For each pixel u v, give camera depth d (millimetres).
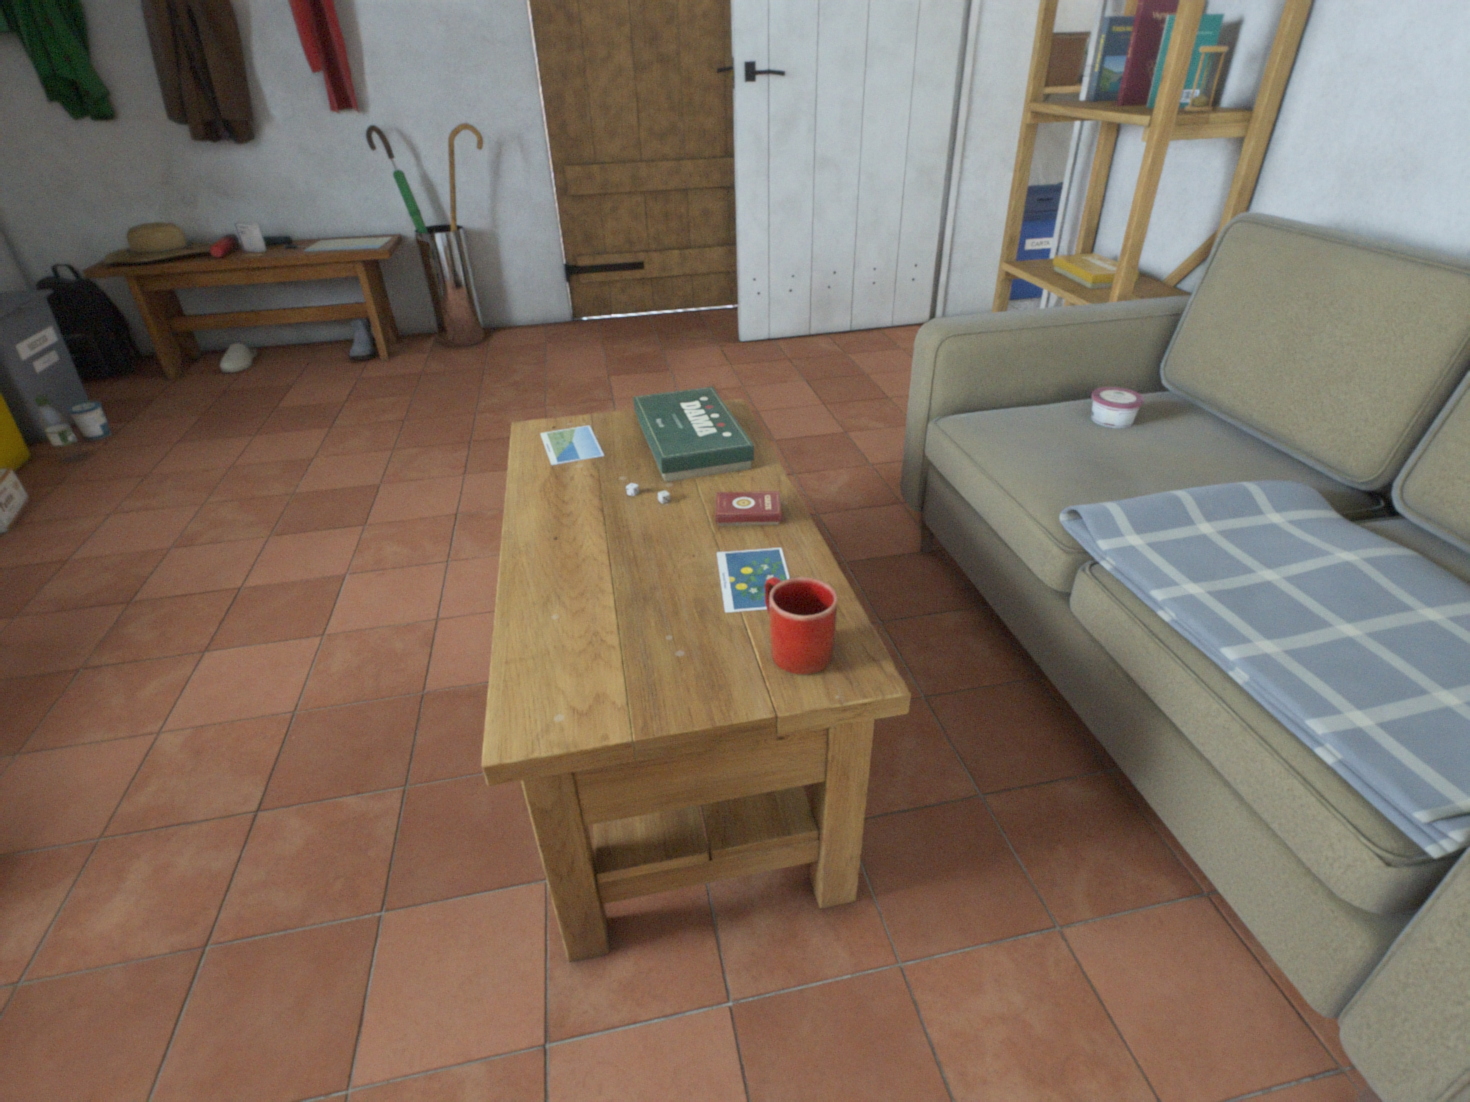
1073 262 2171
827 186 3171
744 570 1149
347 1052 1036
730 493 1300
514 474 1426
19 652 1750
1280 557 1155
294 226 3320
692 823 1124
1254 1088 977
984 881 1225
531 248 3559
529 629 1045
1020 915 1176
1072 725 1496
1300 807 860
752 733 908
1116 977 1095
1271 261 1478
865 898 1205
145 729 1541
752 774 1001
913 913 1182
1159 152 1714
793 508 1300
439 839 1311
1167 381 1745
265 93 3060
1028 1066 1003
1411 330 1245
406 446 2618
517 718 907
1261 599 1074
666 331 3604
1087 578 1203
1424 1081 774
